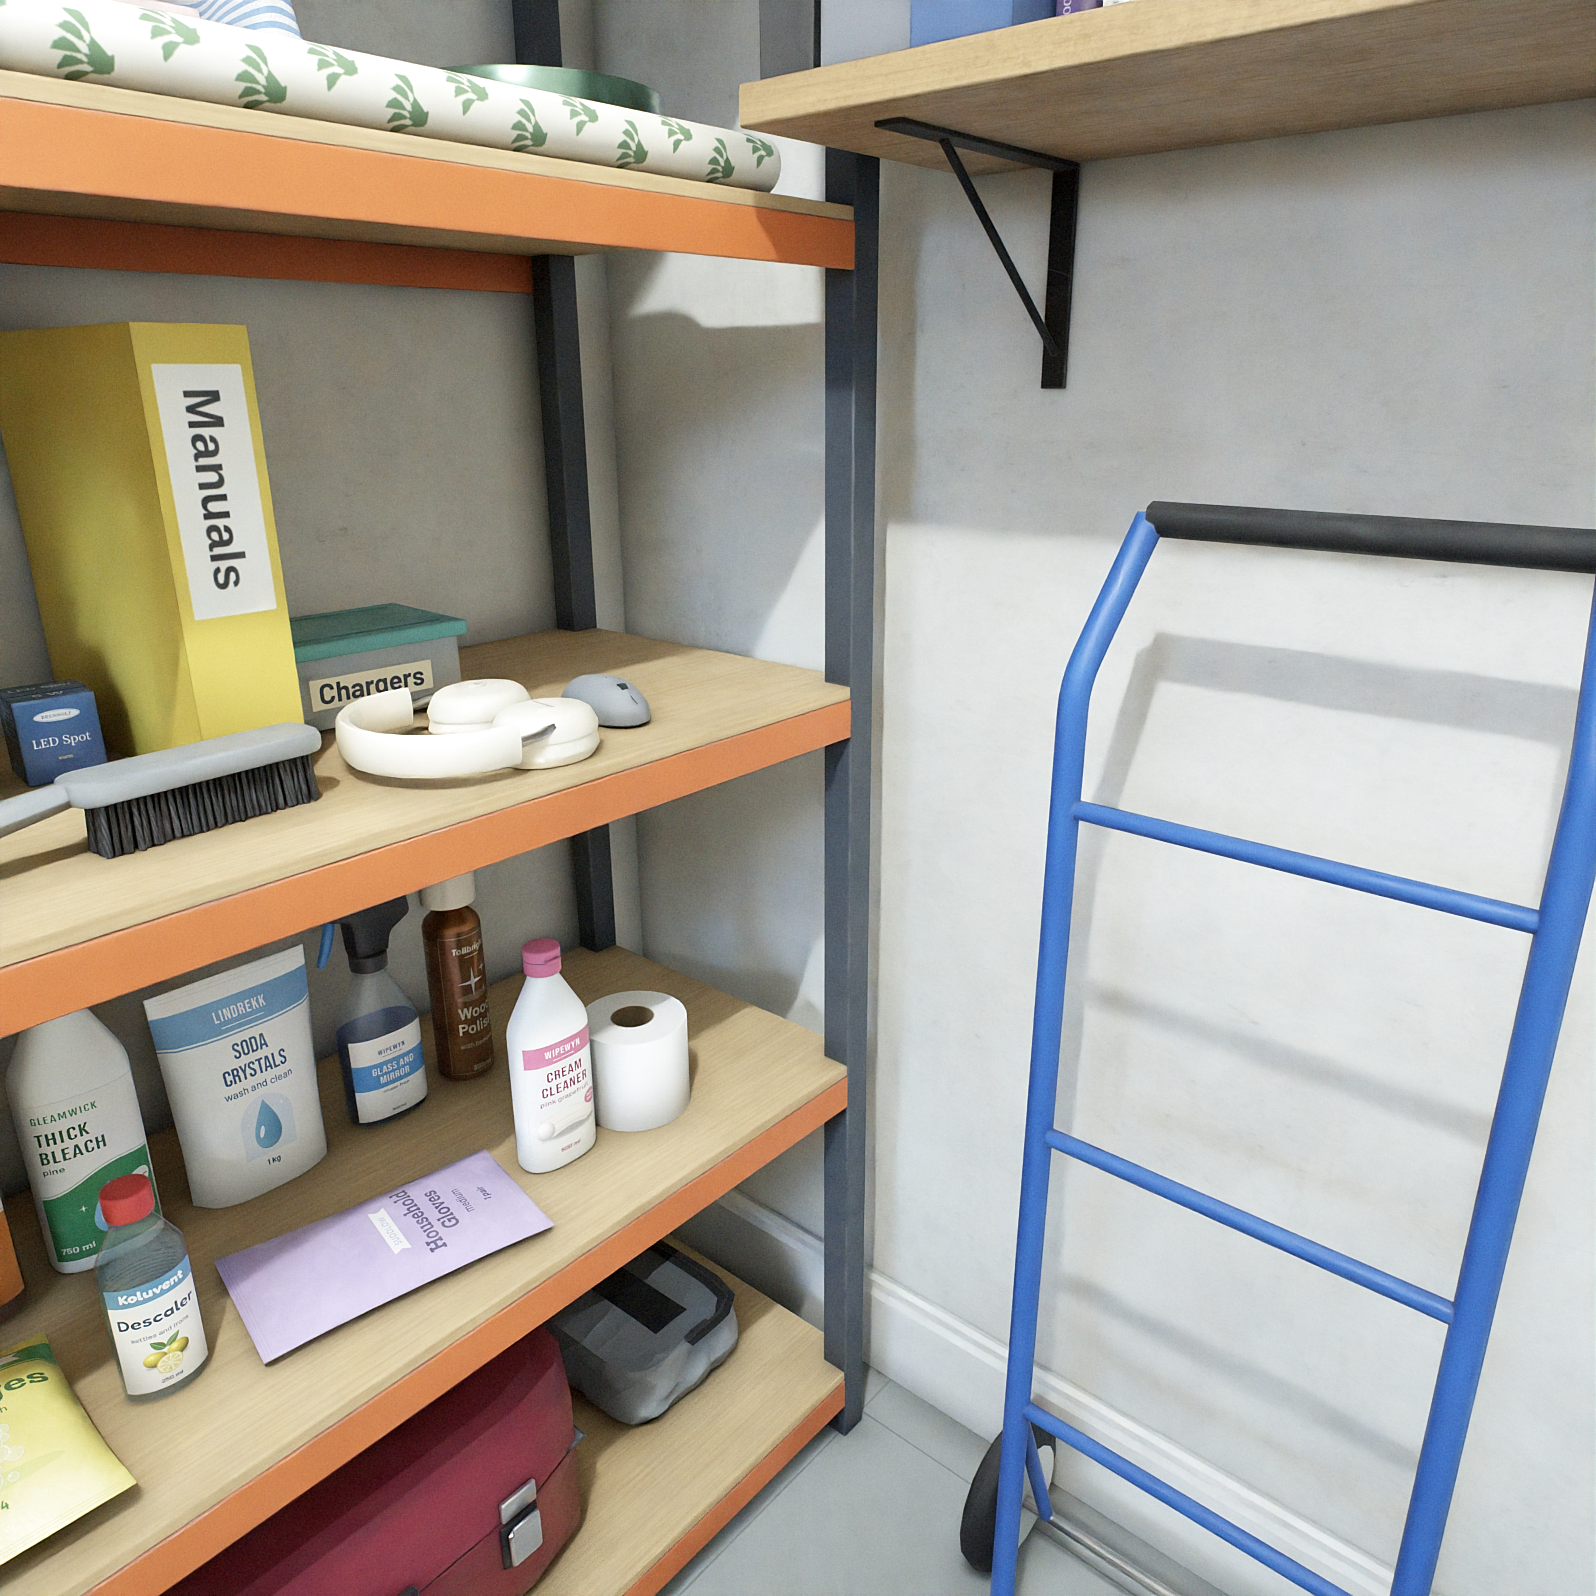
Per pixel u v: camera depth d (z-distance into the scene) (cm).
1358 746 97.1
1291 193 90.2
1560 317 81.3
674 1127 117.9
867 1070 144.3
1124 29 66.5
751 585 136.8
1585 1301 96.4
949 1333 144.5
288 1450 83.5
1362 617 94.4
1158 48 65.6
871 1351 154.6
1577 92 75.6
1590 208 78.8
